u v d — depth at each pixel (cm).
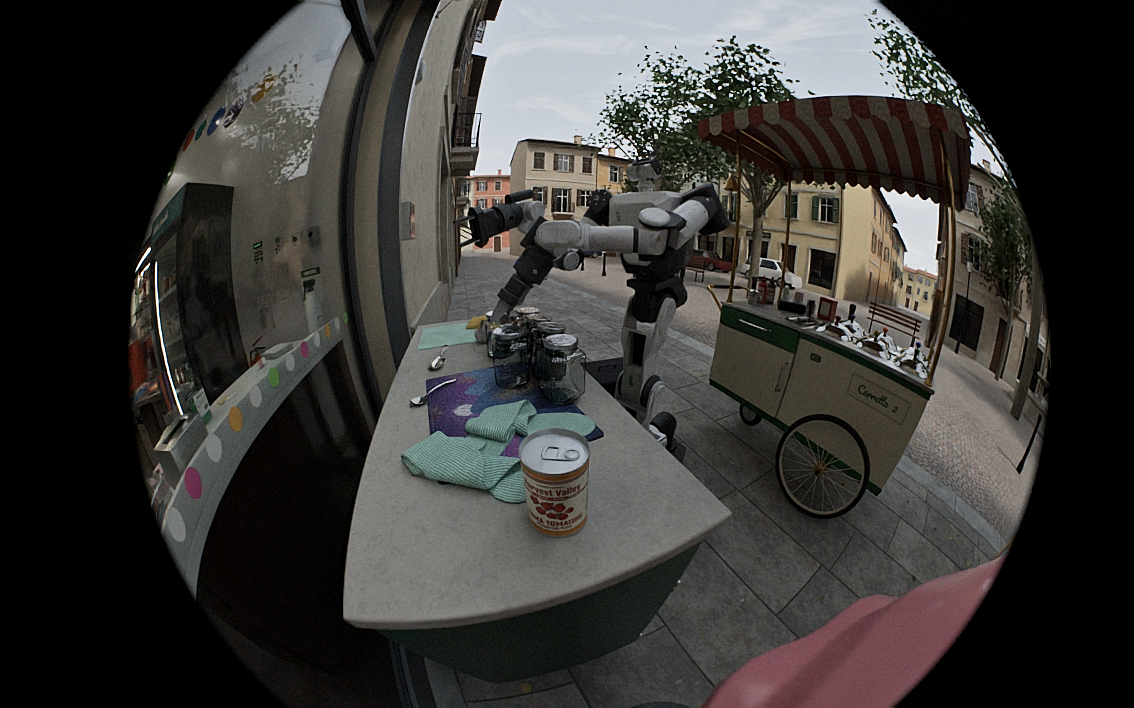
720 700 8.6
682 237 67.2
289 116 51.7
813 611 62.5
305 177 80.7
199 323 42.2
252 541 18.9
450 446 39.3
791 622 62.0
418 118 132.5
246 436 28.8
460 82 376.9
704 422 205.7
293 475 44.7
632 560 26.5
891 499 101.6
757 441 180.9
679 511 32.8
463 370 69.6
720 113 504.0
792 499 123.4
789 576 83.9
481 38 621.4
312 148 74.7
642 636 71.7
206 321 48.7
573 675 56.5
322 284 110.9
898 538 73.4
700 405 228.7
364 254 91.1
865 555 76.3
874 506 102.9
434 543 26.0
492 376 66.4
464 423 48.5
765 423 201.1
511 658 32.7
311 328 78.6
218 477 15.7
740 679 9.9
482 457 37.0
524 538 28.8
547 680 53.8
